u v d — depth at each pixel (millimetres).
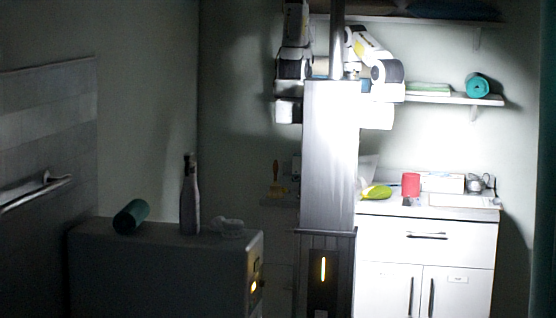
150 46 3404
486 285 3457
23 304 2418
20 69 2324
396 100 3079
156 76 3501
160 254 2608
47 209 2554
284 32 3145
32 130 2427
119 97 3113
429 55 3851
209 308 2605
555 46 2705
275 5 3959
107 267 2655
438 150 3917
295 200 3561
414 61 3870
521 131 3820
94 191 2912
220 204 4184
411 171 3929
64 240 2687
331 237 2995
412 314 3545
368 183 3880
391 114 2978
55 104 2567
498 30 3764
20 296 2397
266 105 4050
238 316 2590
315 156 2971
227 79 4068
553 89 2729
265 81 4031
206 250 2574
